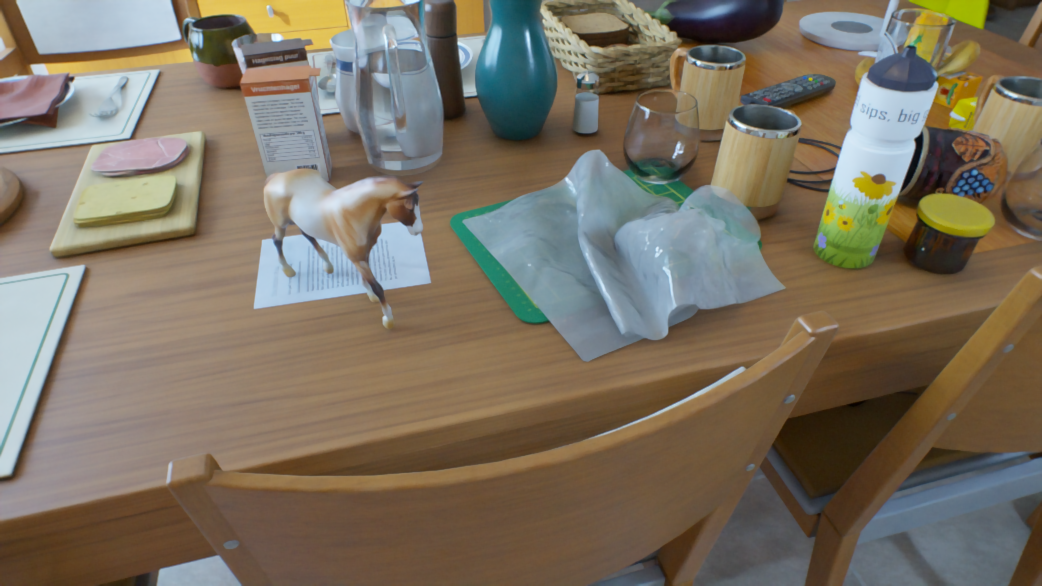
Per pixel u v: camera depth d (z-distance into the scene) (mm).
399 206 564
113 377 597
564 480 420
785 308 659
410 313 660
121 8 1582
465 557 467
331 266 706
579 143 947
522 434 589
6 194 819
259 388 584
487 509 421
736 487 609
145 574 789
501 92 889
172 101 1085
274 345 627
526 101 895
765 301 668
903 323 639
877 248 701
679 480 498
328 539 423
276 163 842
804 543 1287
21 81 1093
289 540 423
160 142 916
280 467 527
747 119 780
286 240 764
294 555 440
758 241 745
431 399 571
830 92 1074
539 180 865
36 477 514
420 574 476
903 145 624
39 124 986
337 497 384
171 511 530
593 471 425
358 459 545
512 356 611
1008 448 670
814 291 679
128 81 1142
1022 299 519
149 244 762
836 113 1011
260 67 864
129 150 898
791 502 912
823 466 869
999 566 1245
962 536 1294
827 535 836
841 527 805
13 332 639
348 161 913
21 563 541
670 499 519
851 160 649
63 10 1548
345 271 716
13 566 541
